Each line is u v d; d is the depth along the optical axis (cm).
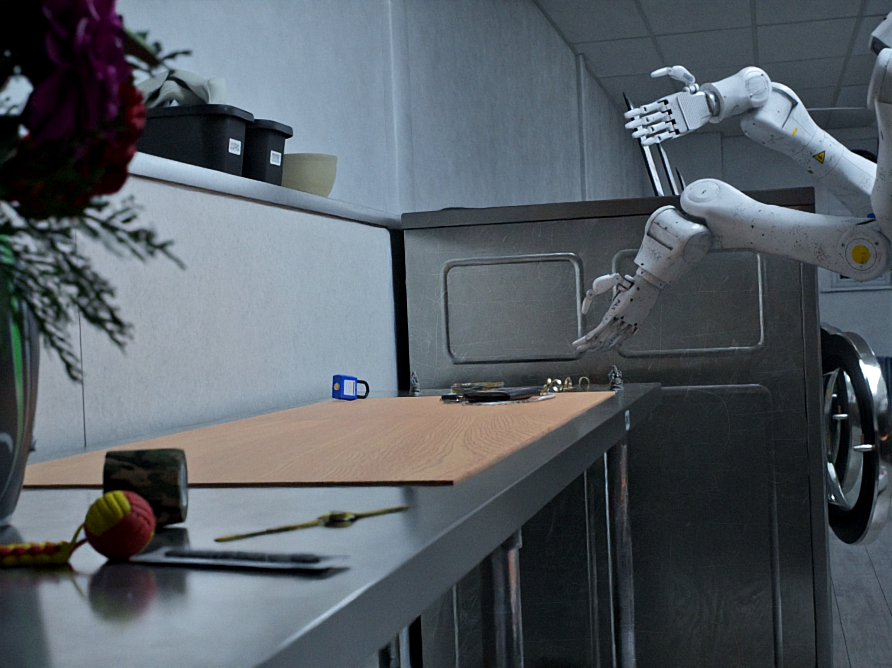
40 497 105.8
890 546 581.9
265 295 210.0
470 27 525.1
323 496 98.9
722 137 1243.6
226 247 195.7
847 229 197.9
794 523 259.5
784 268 259.1
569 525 270.8
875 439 270.3
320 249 236.6
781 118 245.3
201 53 272.0
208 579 68.0
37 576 71.0
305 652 56.1
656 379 265.8
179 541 80.7
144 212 170.4
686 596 265.0
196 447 141.8
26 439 90.2
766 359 260.3
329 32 353.3
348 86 367.5
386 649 237.3
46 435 145.5
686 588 265.0
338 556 71.1
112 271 161.5
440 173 467.1
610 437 161.3
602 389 221.0
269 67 309.2
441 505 91.4
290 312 220.6
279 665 53.2
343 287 248.4
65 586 67.8
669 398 265.2
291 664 54.4
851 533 288.6
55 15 49.0
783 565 260.1
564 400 192.9
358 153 374.0
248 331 202.6
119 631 57.0
